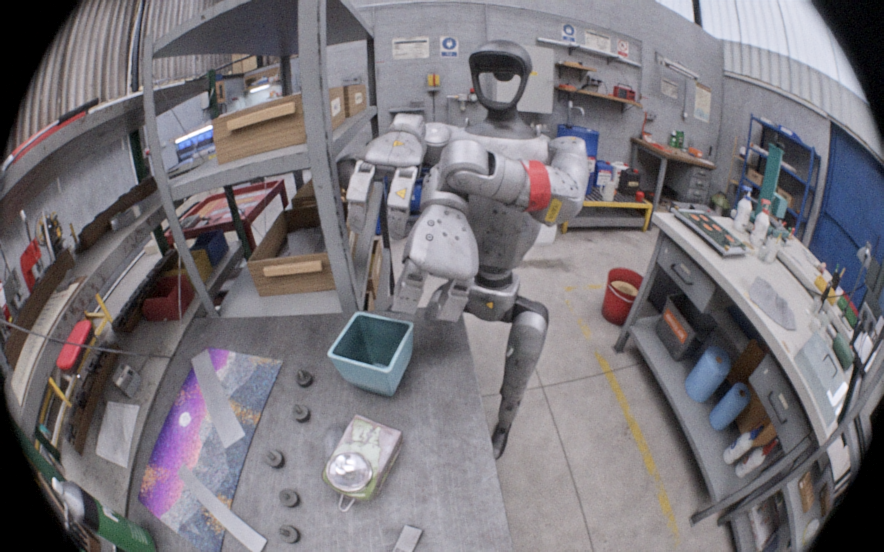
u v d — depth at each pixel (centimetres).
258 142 47.7
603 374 139.3
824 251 114.5
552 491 94.0
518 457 108.6
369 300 104.2
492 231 63.4
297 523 24.7
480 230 64.5
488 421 123.9
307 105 38.9
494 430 120.1
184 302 59.1
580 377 139.5
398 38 200.0
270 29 46.3
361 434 33.9
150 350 47.1
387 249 150.2
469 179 34.3
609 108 247.2
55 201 81.6
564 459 105.2
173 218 44.3
